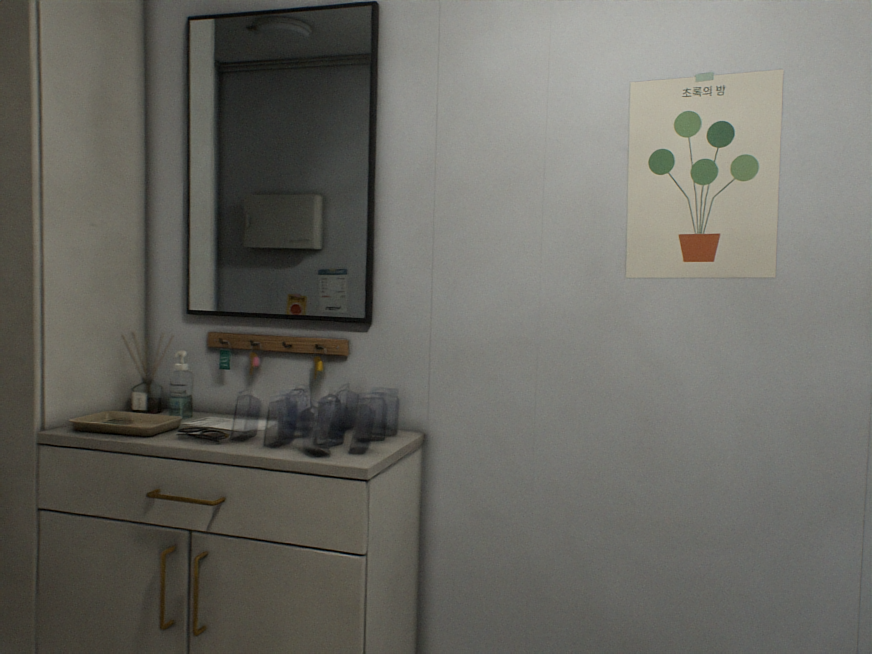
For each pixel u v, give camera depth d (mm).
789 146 1493
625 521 1630
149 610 1590
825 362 1494
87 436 1624
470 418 1724
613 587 1645
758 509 1547
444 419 1744
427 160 1723
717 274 1545
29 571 1682
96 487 1615
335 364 1822
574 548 1667
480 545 1733
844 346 1483
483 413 1714
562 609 1683
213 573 1537
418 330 1751
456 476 1742
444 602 1768
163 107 1930
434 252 1729
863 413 1479
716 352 1554
